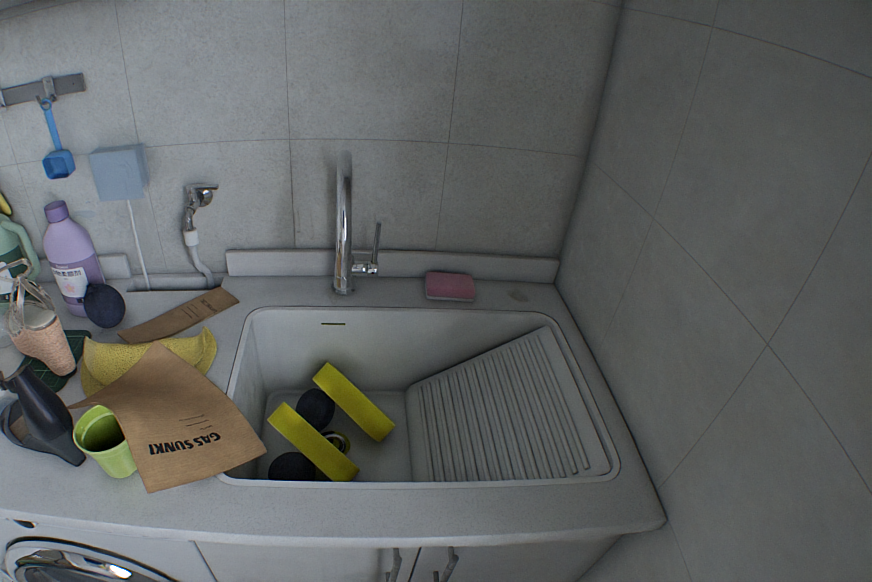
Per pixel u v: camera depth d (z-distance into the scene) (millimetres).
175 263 1025
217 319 917
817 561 322
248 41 708
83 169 860
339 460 836
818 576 317
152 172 874
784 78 342
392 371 1046
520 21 669
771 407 412
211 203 926
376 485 651
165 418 665
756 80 383
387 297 973
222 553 732
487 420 875
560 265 993
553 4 641
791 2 300
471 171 872
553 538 605
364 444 981
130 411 621
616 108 704
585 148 821
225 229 968
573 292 933
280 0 660
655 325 648
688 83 506
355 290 984
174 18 672
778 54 341
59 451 631
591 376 808
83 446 603
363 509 622
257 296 973
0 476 634
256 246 998
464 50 713
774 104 366
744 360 458
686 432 567
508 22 672
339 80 758
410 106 789
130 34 684
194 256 895
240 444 711
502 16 666
